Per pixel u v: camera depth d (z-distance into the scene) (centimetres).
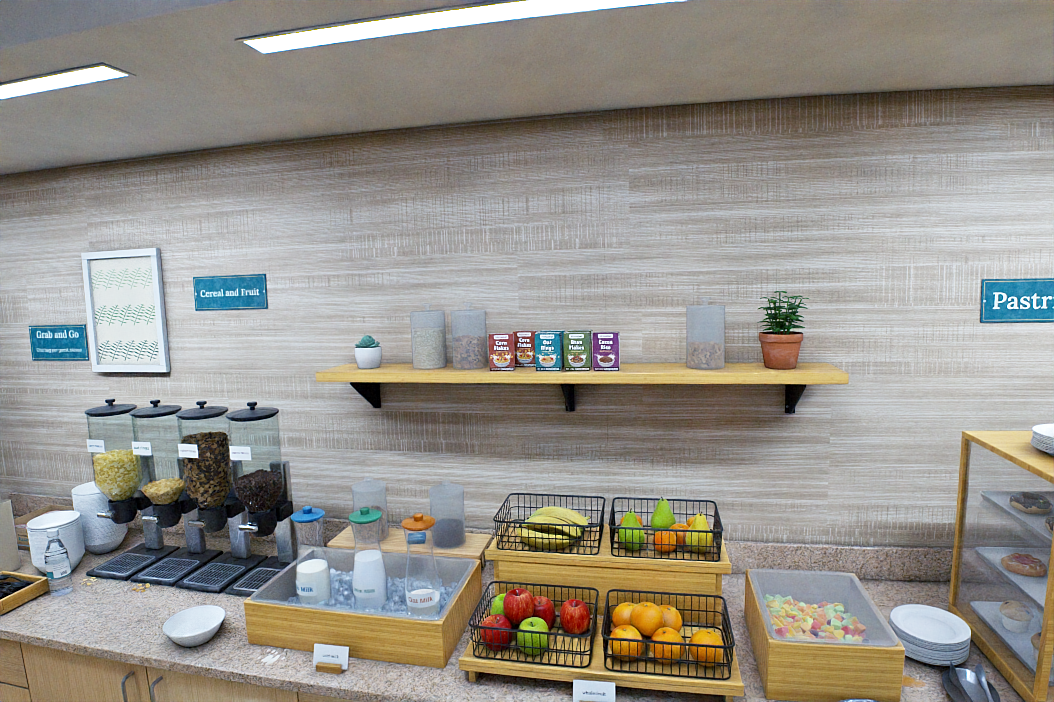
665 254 175.0
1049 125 150.6
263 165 198.1
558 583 151.7
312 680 134.6
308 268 198.7
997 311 158.1
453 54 127.1
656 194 173.7
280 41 115.0
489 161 182.5
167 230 208.5
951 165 156.9
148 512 200.6
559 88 152.5
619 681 125.2
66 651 153.0
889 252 162.6
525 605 138.5
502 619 138.2
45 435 231.0
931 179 158.3
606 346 164.8
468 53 126.8
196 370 212.3
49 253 220.7
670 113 170.4
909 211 160.4
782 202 166.9
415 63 131.5
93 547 198.5
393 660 140.8
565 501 189.5
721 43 124.2
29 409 231.3
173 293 210.8
